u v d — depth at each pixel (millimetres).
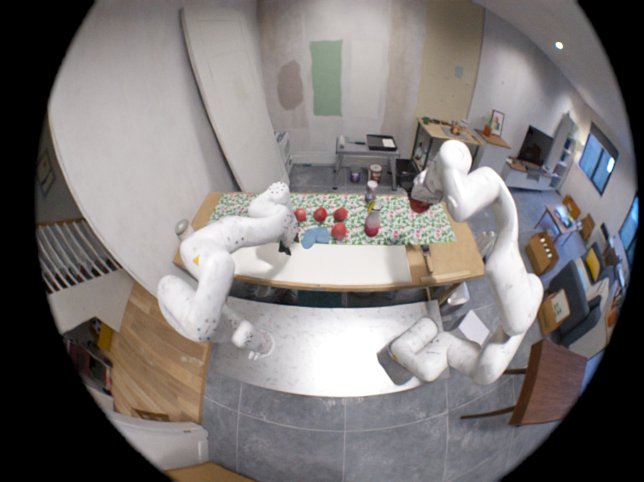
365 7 1486
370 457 547
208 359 1005
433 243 911
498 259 247
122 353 613
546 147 1947
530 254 1527
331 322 783
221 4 866
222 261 307
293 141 2654
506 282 223
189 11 564
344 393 553
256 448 542
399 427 715
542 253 1293
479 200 295
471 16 1281
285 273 811
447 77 1918
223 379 920
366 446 626
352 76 2057
